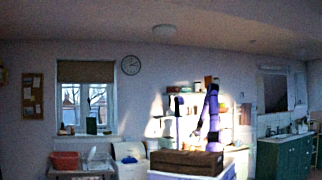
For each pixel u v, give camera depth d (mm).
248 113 3230
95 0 1553
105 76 2700
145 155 2451
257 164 3348
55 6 1571
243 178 2674
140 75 2788
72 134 2468
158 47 2897
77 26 2087
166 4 1694
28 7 1504
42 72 2369
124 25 2157
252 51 3347
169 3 1682
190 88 2891
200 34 2510
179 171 1625
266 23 2062
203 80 3102
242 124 3180
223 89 3215
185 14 1907
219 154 1584
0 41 2185
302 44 2760
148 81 2820
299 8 2015
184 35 2551
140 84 2781
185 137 2949
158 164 1716
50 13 1691
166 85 2901
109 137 2571
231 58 3310
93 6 1657
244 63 3400
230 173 1752
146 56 2832
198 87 2857
